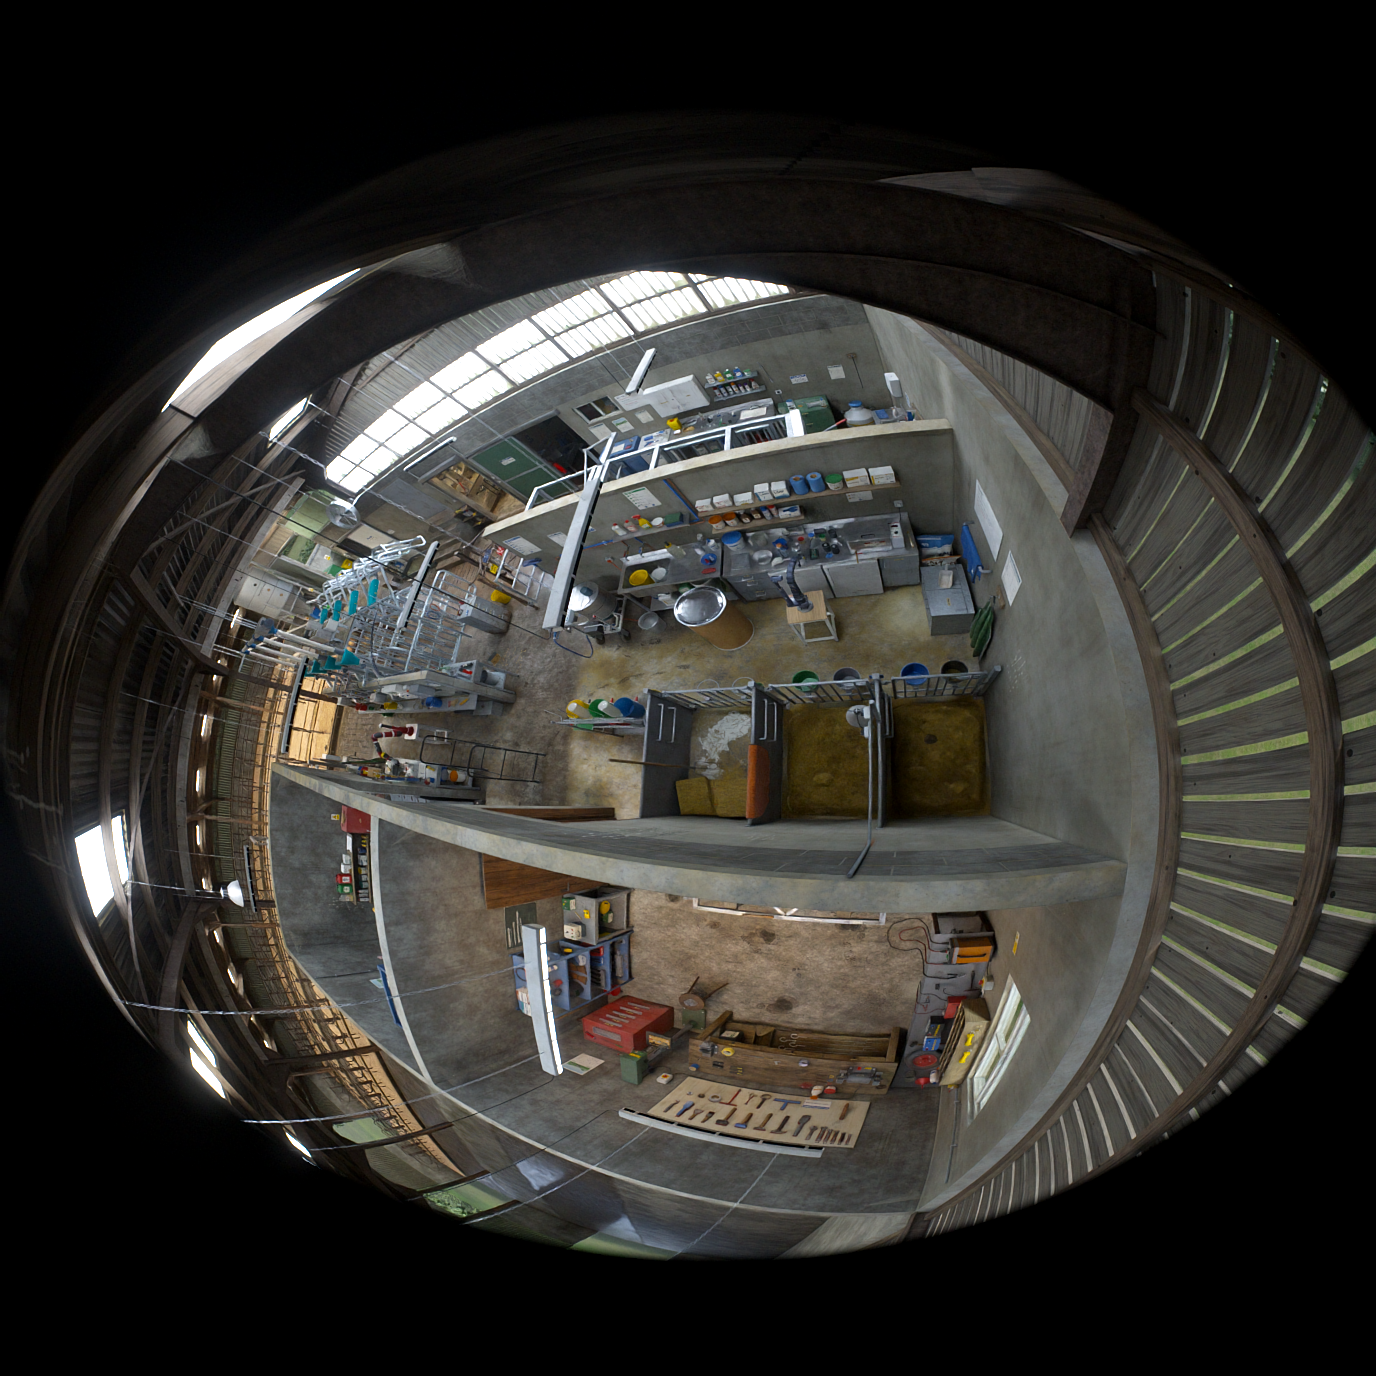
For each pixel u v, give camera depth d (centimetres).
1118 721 122.3
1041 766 219.2
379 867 244.5
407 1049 208.9
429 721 733.4
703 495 394.0
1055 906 156.7
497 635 722.0
